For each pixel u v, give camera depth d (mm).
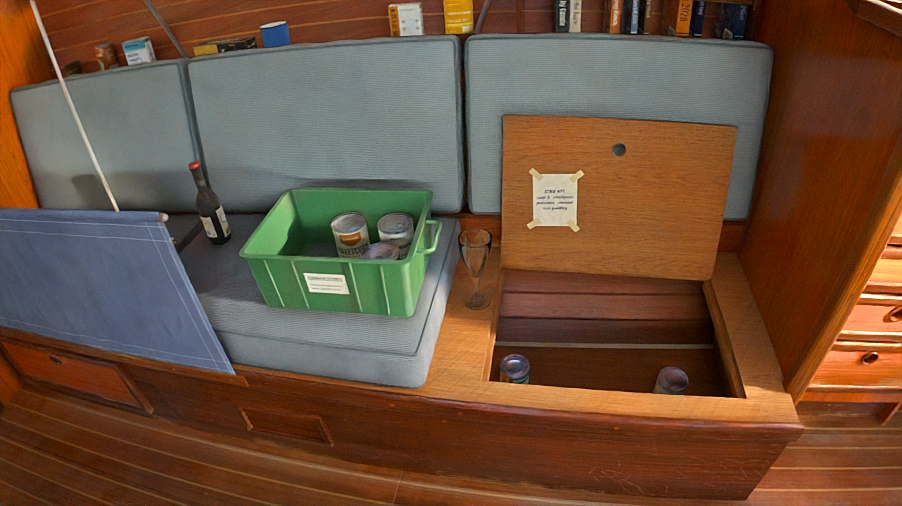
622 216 1173
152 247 840
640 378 1310
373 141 1231
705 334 1382
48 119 1327
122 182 1392
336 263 931
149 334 1015
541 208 1207
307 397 1035
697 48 1028
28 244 924
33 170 1427
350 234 1064
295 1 1381
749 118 1070
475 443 1048
